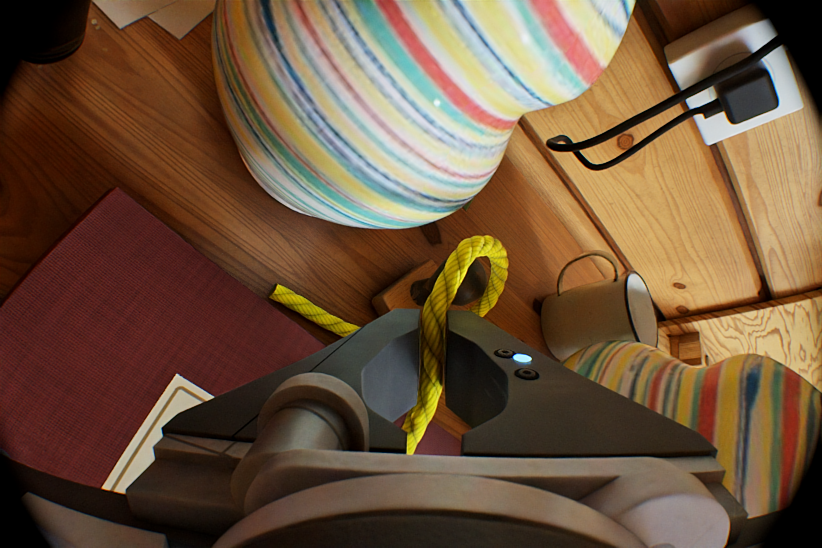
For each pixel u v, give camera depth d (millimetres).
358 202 141
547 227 402
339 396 53
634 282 331
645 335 329
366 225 163
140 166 162
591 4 93
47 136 138
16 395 98
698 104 269
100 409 113
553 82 110
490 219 334
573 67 107
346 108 117
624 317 290
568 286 402
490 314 301
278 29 110
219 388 140
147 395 123
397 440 61
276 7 110
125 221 131
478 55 102
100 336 118
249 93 120
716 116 270
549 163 407
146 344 127
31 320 105
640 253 449
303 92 115
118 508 53
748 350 496
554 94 116
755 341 477
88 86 152
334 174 131
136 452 117
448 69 111
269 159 136
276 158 133
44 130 137
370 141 123
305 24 109
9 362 98
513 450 59
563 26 95
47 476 56
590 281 443
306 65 112
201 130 184
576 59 105
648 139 290
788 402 152
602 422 66
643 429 63
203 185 179
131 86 165
